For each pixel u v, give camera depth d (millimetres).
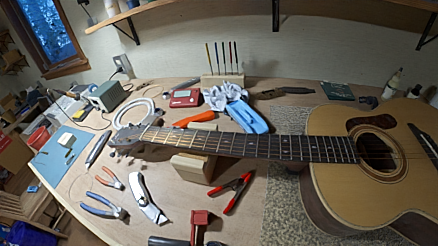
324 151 230
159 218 273
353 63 468
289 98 502
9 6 658
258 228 243
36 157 467
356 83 514
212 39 590
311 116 303
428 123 189
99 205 308
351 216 147
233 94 491
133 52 727
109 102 602
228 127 450
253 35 535
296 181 290
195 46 630
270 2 435
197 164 282
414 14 252
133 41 679
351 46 431
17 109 1199
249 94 529
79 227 964
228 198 299
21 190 1257
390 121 231
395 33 323
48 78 1167
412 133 192
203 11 517
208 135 315
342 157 211
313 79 578
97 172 387
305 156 229
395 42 341
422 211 103
